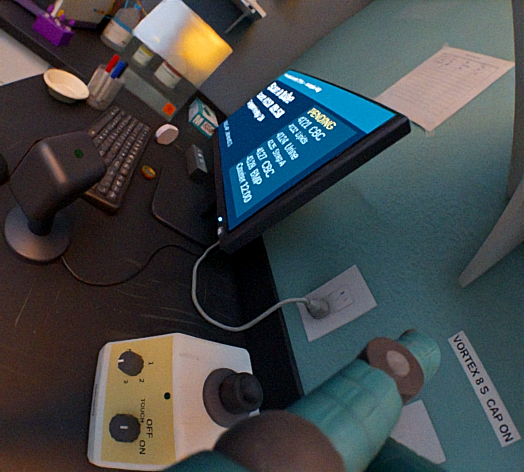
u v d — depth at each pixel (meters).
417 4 0.581
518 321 0.169
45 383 0.150
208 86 1.120
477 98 0.308
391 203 0.368
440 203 0.303
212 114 1.093
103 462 0.123
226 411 0.178
